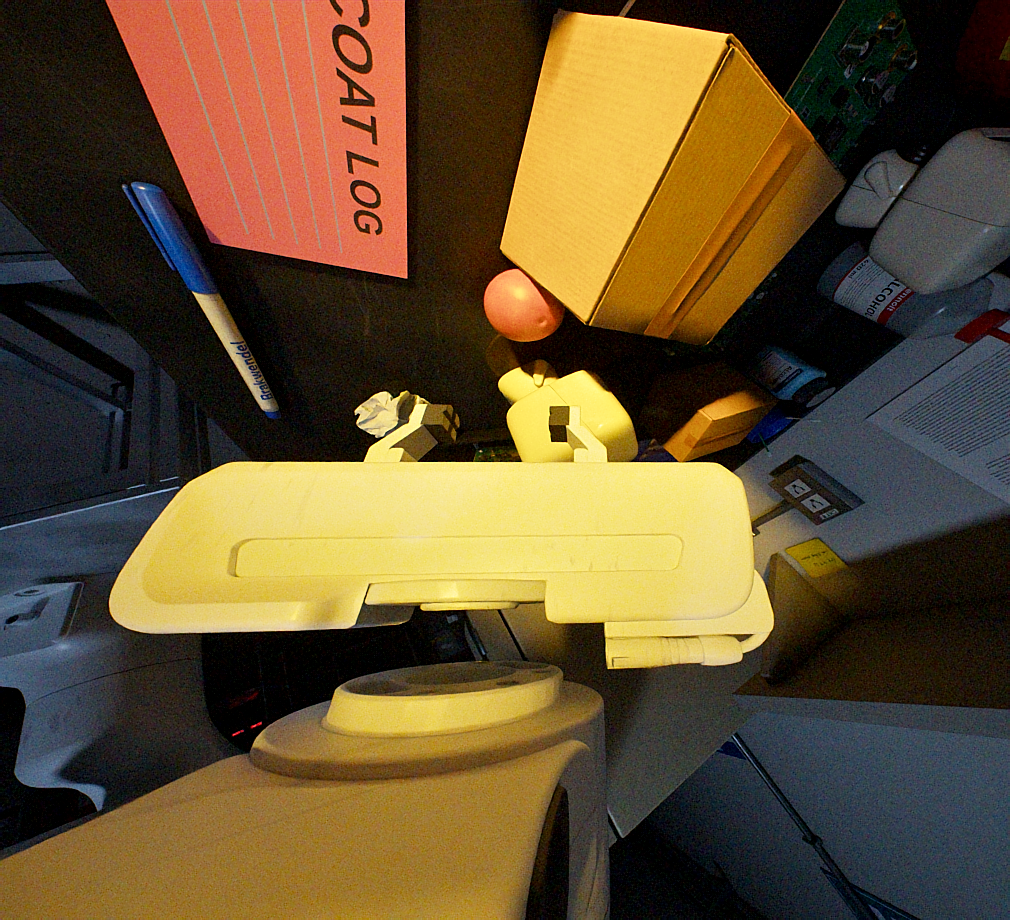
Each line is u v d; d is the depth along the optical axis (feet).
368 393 0.824
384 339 0.723
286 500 0.385
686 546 0.377
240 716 10.778
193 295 0.532
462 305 0.731
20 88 0.340
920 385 1.400
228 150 0.422
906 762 2.015
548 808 0.171
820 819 2.762
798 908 3.457
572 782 0.219
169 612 0.293
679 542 0.388
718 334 1.168
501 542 0.378
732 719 1.819
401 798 0.167
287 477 0.400
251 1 0.347
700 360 1.340
